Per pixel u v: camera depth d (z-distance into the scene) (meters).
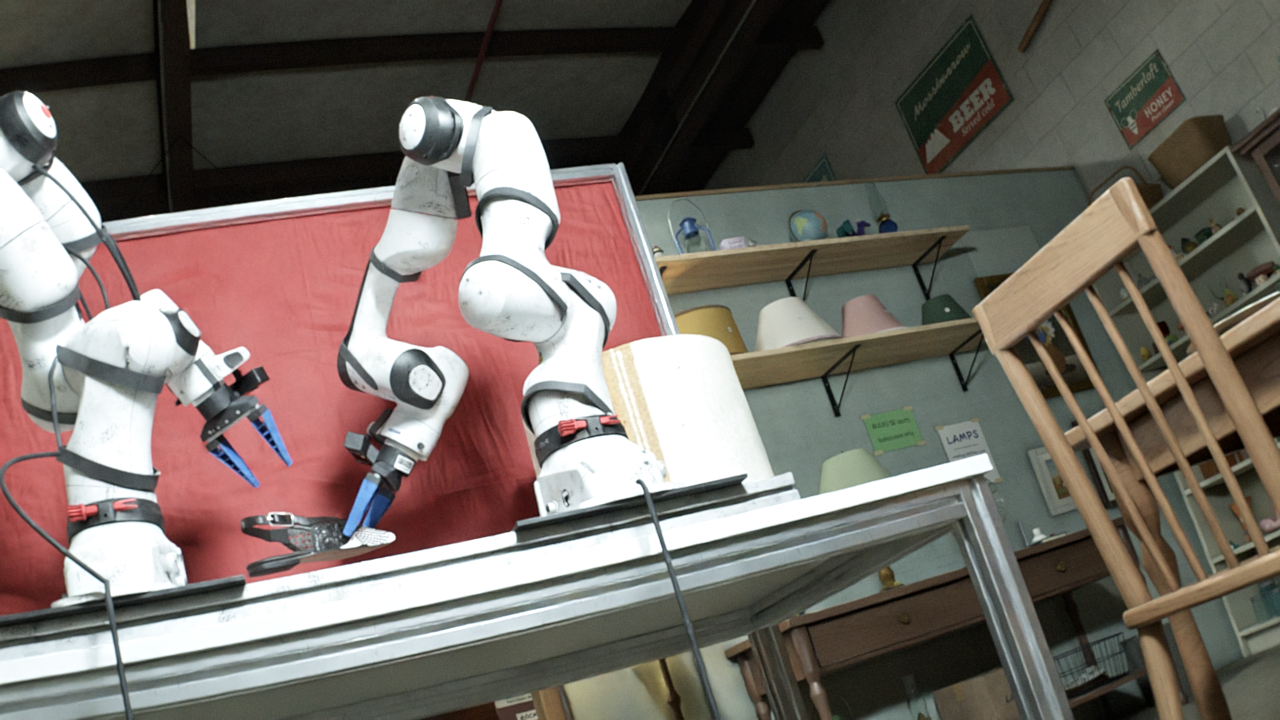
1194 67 4.746
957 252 5.003
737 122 8.410
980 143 6.191
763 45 7.262
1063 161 5.623
